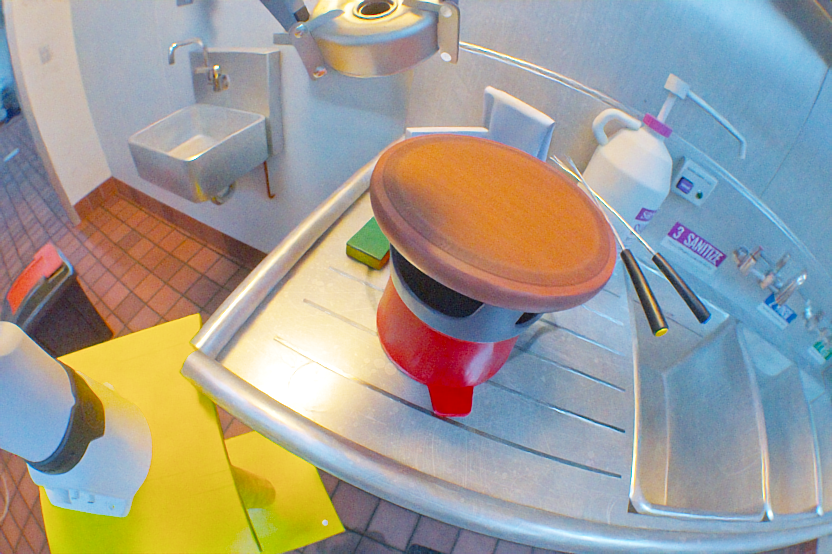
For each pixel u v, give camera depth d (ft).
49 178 3.671
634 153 1.273
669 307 2.027
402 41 0.436
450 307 0.982
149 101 3.186
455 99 1.996
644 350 2.426
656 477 1.792
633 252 2.004
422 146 0.922
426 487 0.807
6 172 5.578
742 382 1.444
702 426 1.686
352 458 0.831
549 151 1.985
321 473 3.144
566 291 0.610
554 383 1.221
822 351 1.462
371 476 0.810
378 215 0.706
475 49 1.696
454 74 1.870
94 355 1.042
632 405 1.183
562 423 1.103
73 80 3.159
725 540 0.600
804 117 0.803
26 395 0.365
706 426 1.642
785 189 1.208
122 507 0.671
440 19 0.430
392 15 0.448
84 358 1.012
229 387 0.893
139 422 0.897
